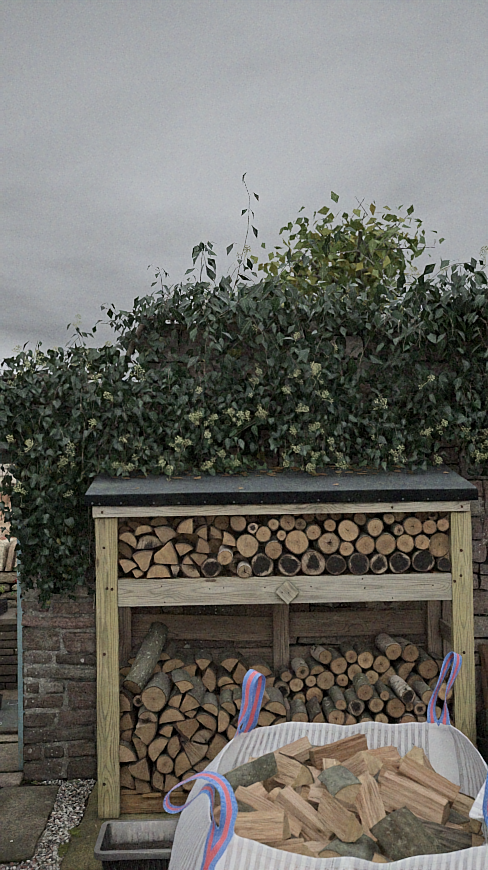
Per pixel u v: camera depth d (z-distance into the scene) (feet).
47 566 14.797
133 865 10.730
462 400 14.044
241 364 14.016
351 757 8.454
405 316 14.666
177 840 7.808
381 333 14.445
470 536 13.482
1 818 13.217
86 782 14.621
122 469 13.970
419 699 13.622
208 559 13.303
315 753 9.018
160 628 14.150
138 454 13.873
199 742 13.366
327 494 13.264
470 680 13.430
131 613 14.731
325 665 14.581
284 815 7.465
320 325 14.133
